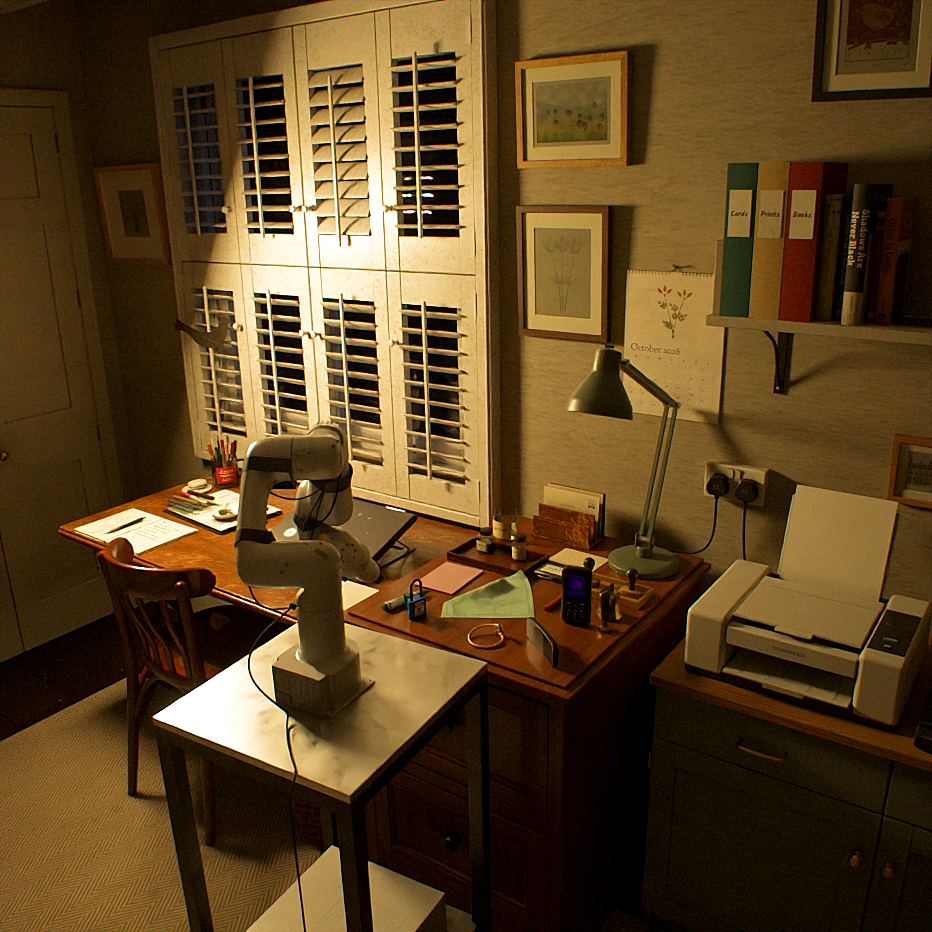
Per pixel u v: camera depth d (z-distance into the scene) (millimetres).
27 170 3055
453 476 2619
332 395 2784
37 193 3100
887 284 1631
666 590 1993
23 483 3246
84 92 3162
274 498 2865
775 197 1670
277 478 1542
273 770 1355
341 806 1299
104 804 2511
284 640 1726
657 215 2036
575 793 1786
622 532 2325
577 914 1916
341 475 1647
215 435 3172
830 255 1668
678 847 1910
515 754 1769
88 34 3065
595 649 1752
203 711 1496
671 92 1938
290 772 1337
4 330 3090
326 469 1536
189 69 2751
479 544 2196
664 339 2105
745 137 1872
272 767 1354
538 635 1748
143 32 2893
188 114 2761
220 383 3054
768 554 2100
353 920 1367
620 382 1765
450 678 1583
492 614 1901
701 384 2081
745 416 2042
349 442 2727
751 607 1763
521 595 1985
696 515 2185
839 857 1684
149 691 2962
